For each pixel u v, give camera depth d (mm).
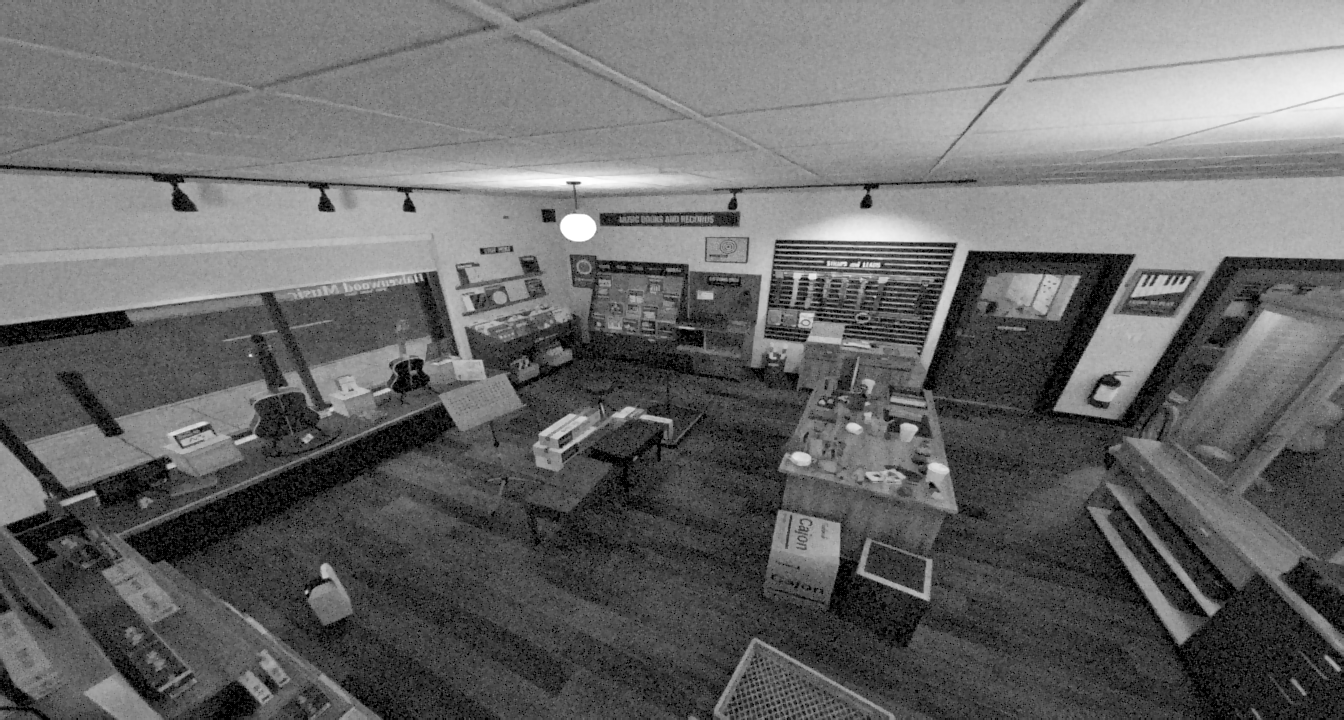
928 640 2115
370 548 2728
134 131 1172
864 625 2162
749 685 1913
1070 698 1858
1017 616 2237
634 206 5439
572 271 6319
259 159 1737
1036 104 950
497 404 2916
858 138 1357
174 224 2764
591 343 6256
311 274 3522
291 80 740
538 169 2192
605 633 2162
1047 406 4396
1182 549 2174
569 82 766
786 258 4885
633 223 5536
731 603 2324
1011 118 1090
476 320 5015
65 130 1148
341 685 1931
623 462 3092
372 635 2160
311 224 3419
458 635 2157
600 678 1952
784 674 1963
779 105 941
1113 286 3762
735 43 599
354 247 3769
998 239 3986
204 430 2942
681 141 1389
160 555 2538
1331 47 628
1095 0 476
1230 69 723
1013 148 1593
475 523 2944
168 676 1095
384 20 519
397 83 766
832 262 4684
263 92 802
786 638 2130
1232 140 1448
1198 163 2134
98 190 2472
